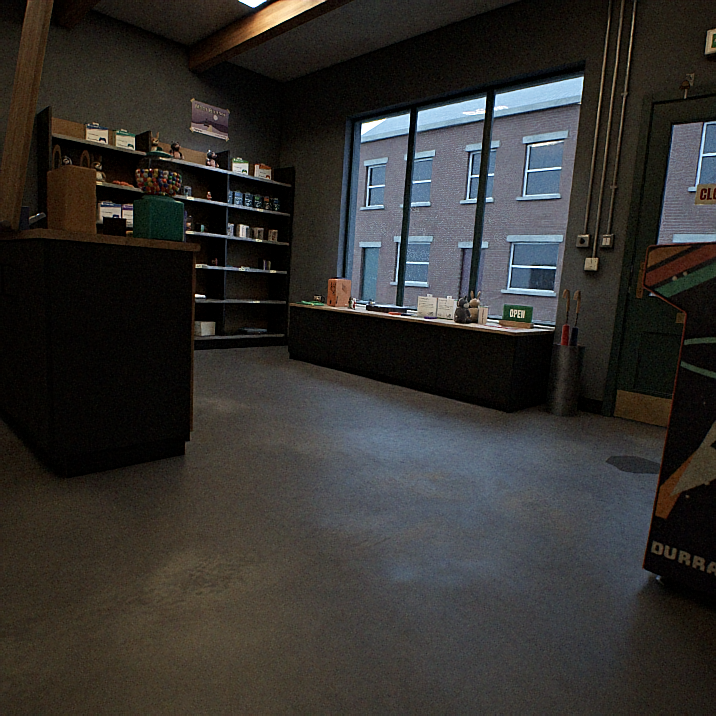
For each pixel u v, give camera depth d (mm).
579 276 3581
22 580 1265
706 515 1326
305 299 5704
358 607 1268
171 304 2082
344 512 1789
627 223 3335
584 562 1551
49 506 1666
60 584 1263
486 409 3473
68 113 4277
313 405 3261
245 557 1458
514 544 1639
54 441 1841
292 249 5811
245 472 2086
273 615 1214
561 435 2953
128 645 1076
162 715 909
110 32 4400
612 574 1491
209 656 1065
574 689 1037
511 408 3426
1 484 1797
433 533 1679
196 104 5068
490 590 1377
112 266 1892
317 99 5363
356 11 4073
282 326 5909
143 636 1108
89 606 1191
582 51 3453
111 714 901
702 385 1316
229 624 1170
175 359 2132
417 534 1666
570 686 1045
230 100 5325
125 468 2033
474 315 3929
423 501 1925
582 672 1087
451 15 4030
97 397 1926
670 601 1367
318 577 1386
